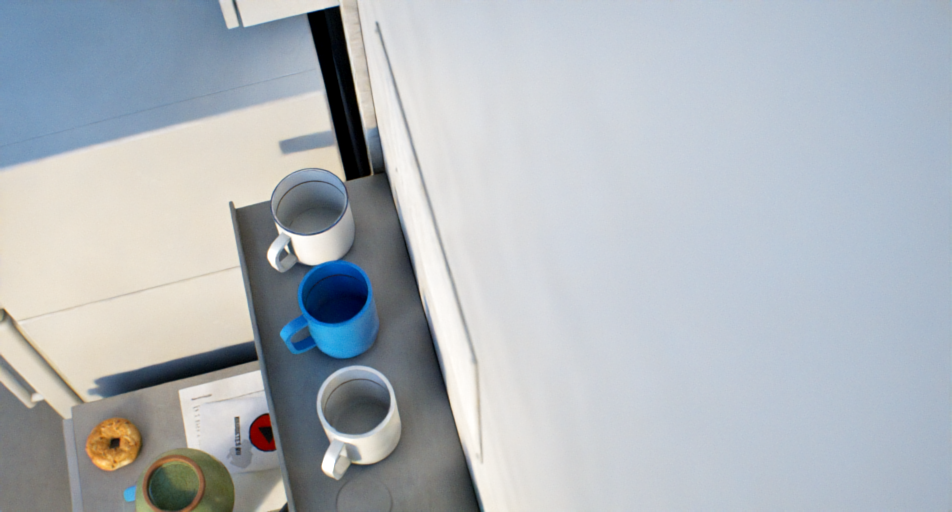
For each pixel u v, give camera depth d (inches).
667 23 7.92
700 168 8.01
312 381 50.50
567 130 12.11
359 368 46.73
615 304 11.88
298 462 48.71
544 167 13.95
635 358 11.56
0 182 52.74
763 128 6.65
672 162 8.64
